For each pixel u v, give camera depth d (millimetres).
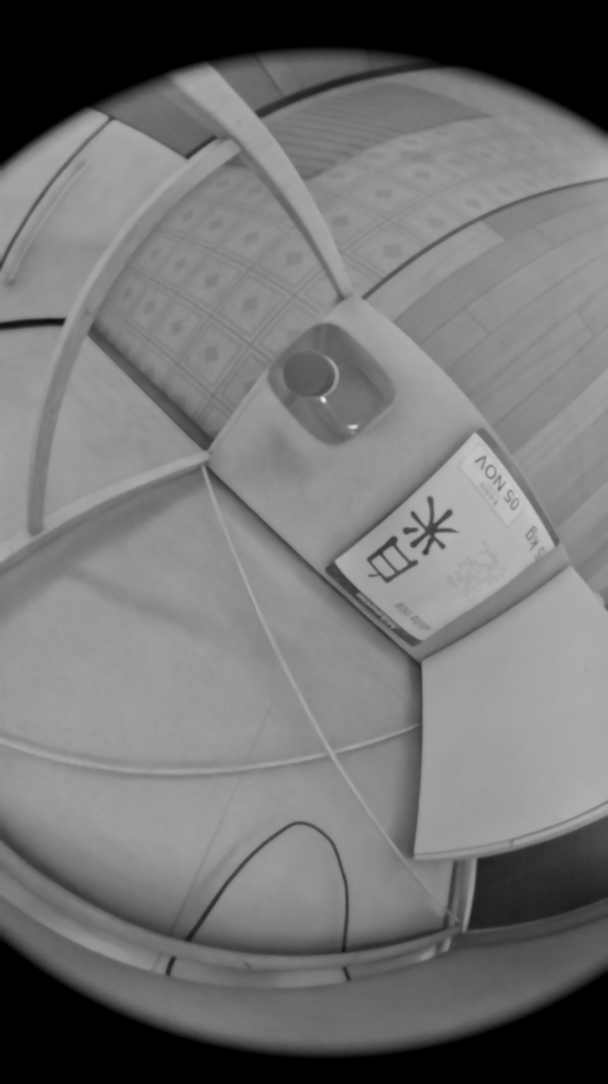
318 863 213
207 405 607
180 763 222
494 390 462
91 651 226
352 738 404
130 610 291
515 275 309
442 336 437
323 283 426
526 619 462
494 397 469
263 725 324
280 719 346
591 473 467
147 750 207
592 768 169
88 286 74
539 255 248
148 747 210
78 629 227
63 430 323
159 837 145
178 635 322
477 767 318
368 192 262
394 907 180
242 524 548
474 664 495
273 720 338
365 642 597
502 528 400
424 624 522
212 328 510
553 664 346
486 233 265
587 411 408
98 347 502
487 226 250
